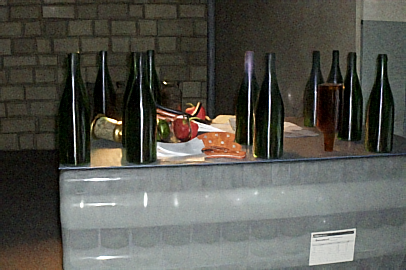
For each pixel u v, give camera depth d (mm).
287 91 3219
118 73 5200
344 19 2419
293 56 3101
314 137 1758
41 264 2472
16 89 5078
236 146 1500
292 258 1473
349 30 2374
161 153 1464
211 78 5000
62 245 2725
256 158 1448
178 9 5211
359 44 2324
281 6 3270
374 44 2313
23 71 5081
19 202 3473
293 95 3120
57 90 5163
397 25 2316
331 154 1483
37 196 3621
